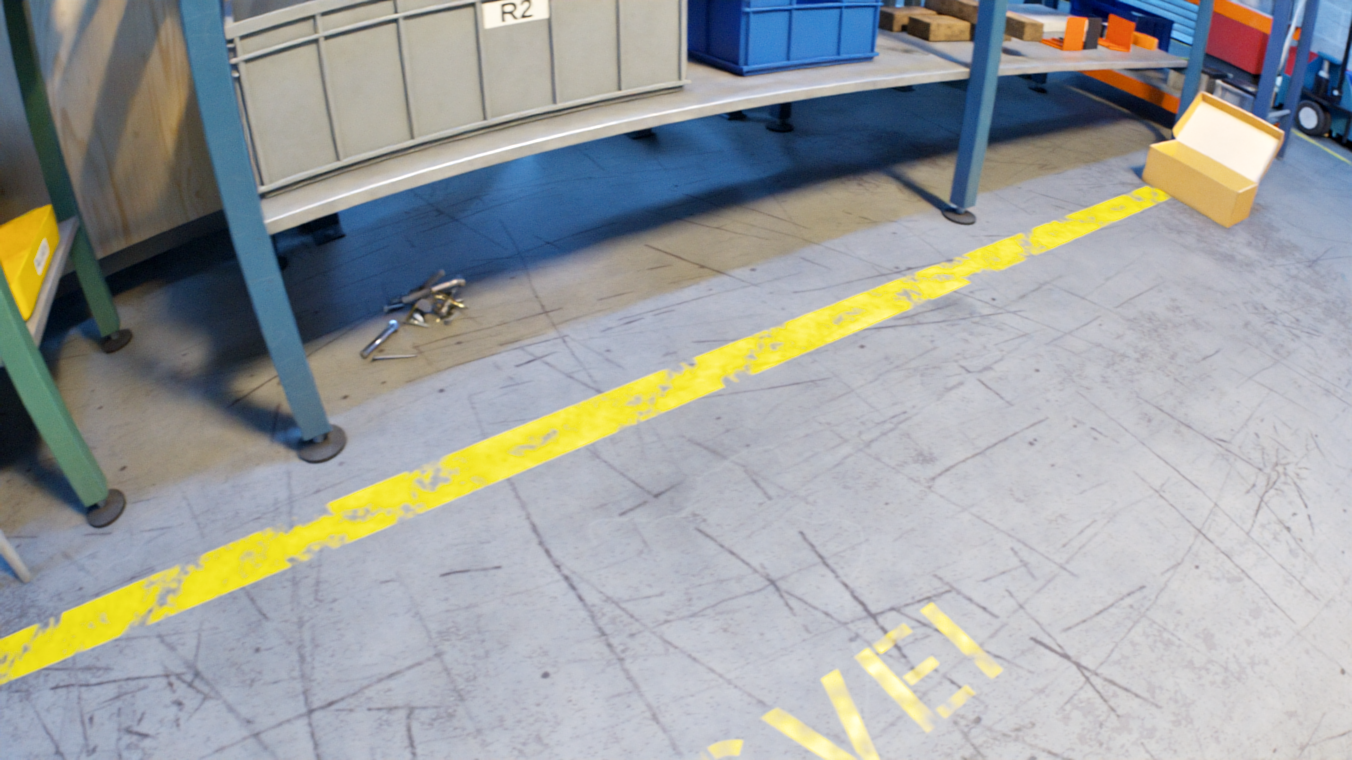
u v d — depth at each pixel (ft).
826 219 4.515
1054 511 2.656
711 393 3.208
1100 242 4.470
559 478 2.814
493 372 3.315
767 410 3.123
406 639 2.230
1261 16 5.179
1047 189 5.117
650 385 3.245
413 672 2.136
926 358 3.413
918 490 2.763
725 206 4.630
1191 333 3.651
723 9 3.465
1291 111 6.440
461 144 2.830
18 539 2.359
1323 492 2.631
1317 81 7.869
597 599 2.388
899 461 2.886
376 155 2.683
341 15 2.297
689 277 3.947
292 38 2.237
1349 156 7.968
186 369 3.341
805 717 2.049
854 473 2.838
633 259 4.097
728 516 2.674
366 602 2.333
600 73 3.056
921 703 2.065
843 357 3.412
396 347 3.467
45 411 2.132
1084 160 5.731
